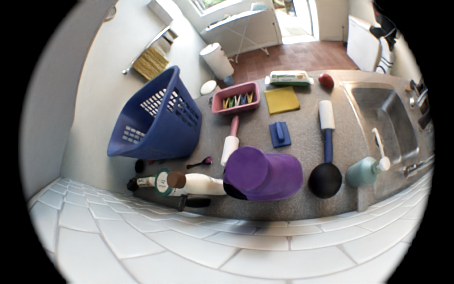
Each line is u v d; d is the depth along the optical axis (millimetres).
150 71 866
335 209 270
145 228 183
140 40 761
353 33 658
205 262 108
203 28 1686
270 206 370
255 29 1669
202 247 153
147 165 721
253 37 1845
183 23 1353
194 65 1634
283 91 482
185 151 538
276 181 184
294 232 206
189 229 240
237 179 153
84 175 422
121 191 654
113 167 630
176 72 396
